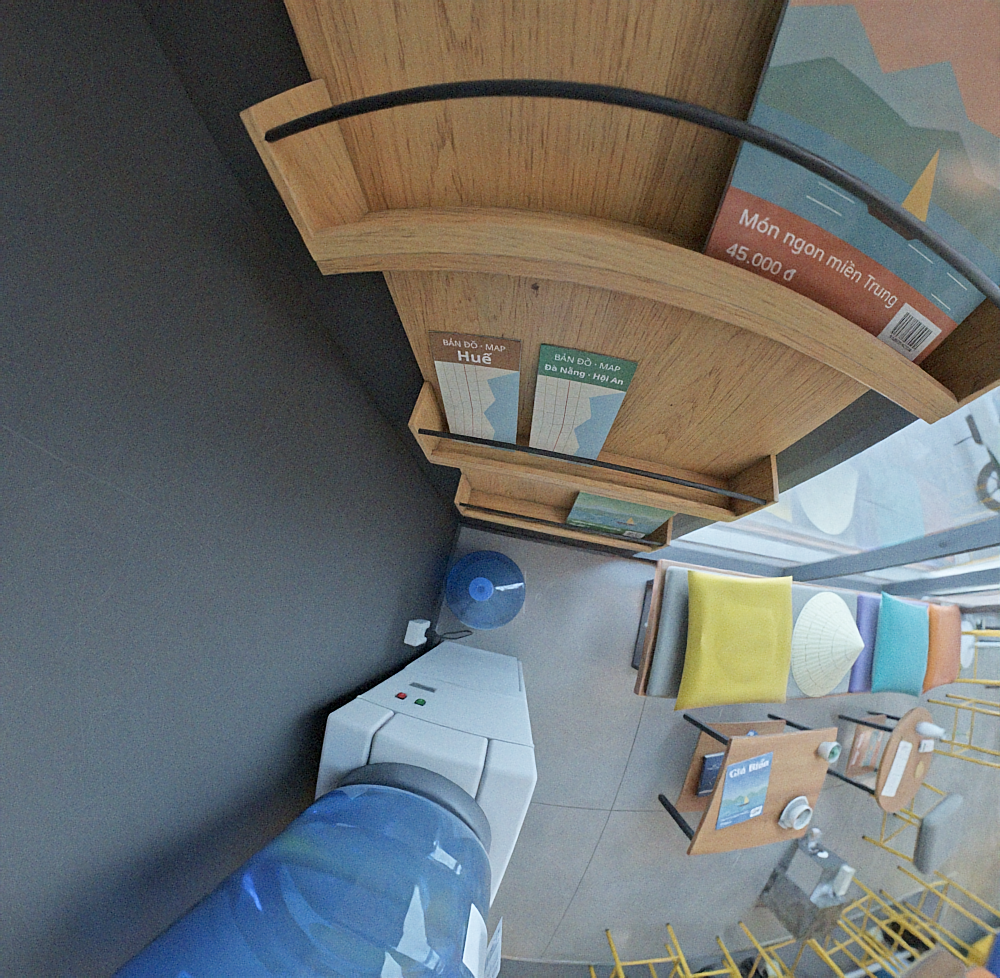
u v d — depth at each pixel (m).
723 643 0.739
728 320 0.149
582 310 0.254
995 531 0.252
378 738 0.390
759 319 0.138
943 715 0.725
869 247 0.079
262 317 0.256
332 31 0.059
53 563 0.100
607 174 0.138
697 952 0.559
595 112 0.101
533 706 1.206
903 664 0.565
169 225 0.125
